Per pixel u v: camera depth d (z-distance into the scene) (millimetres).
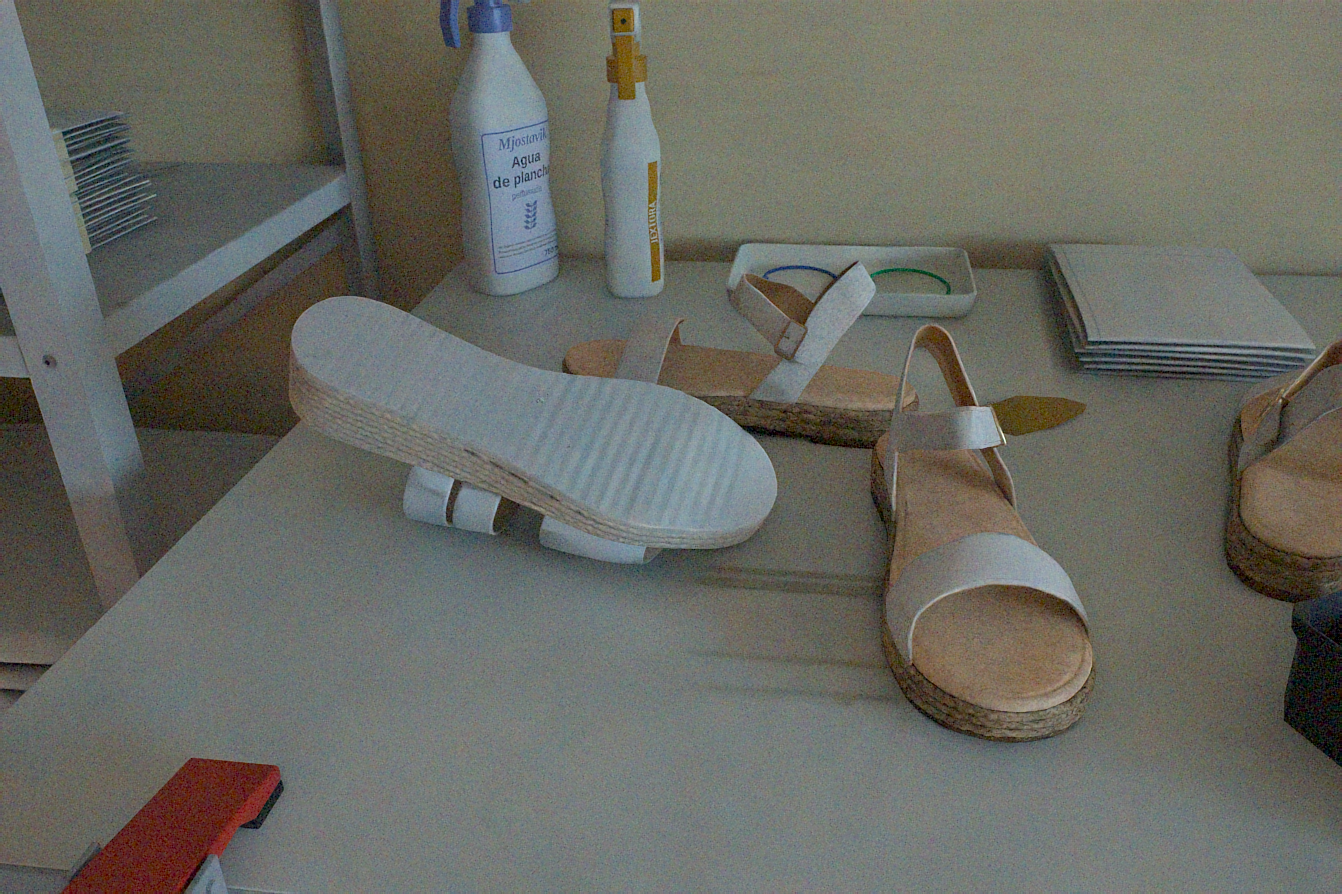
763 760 462
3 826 441
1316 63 917
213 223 902
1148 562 583
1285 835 421
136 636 548
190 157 1109
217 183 1018
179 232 882
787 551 601
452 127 913
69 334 680
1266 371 769
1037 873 408
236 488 678
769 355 758
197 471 1067
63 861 425
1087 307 826
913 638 494
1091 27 930
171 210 940
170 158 1113
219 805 423
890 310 896
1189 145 961
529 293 974
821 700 494
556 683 509
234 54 1054
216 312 1186
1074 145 975
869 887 404
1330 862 410
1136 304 827
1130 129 962
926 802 439
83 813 446
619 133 895
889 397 695
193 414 1251
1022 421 724
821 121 998
